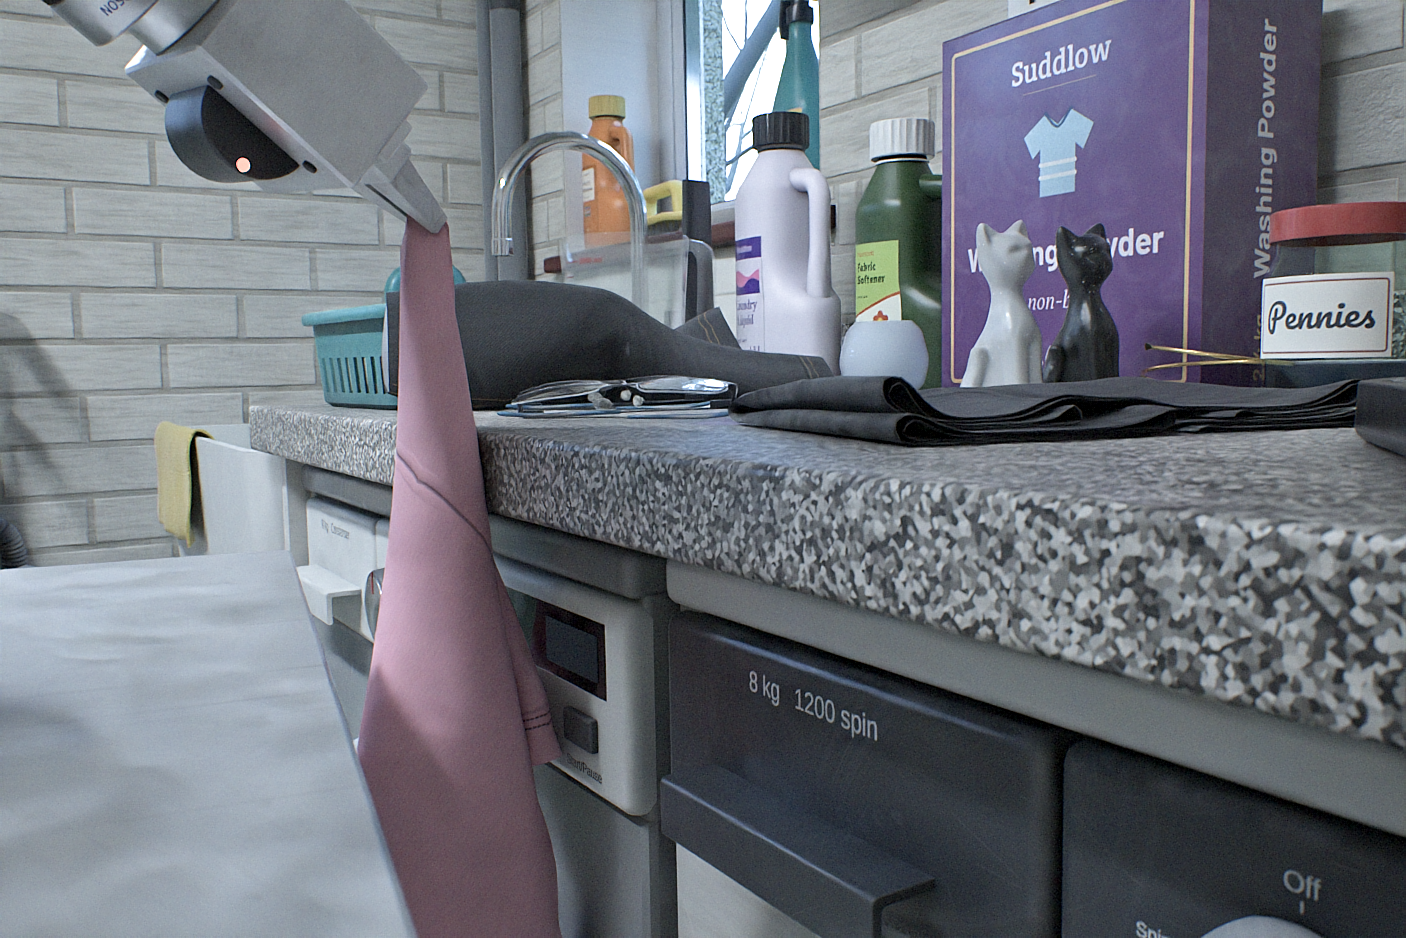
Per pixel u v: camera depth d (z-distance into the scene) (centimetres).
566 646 56.6
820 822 41.8
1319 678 21.1
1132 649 24.5
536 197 193.5
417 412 53.5
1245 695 22.4
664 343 84.7
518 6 189.4
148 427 175.8
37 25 164.6
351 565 88.7
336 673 97.0
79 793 22.9
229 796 22.6
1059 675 32.6
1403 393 32.2
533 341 81.1
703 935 51.0
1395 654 20.0
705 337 101.5
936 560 29.4
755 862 41.2
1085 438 44.1
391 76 47.8
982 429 43.8
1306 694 21.4
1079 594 25.6
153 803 22.3
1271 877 27.3
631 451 42.9
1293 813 27.3
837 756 41.1
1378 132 79.0
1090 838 31.8
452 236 198.6
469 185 199.6
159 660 33.4
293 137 45.7
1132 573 24.4
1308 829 26.7
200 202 177.4
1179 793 29.4
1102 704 31.4
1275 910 27.3
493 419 67.9
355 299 190.7
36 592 44.0
